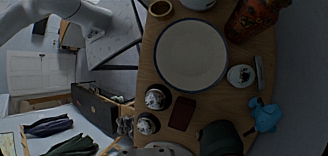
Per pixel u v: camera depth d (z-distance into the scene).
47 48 1.224
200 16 0.258
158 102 0.254
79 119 1.004
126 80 1.433
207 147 0.160
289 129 0.070
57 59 1.458
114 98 1.249
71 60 1.851
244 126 0.213
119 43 0.405
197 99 0.265
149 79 0.308
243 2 0.098
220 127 0.199
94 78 1.691
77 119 0.983
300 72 0.077
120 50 0.418
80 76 1.896
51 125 0.499
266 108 0.129
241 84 0.200
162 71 0.278
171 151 0.110
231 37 0.209
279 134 0.099
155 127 0.284
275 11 0.058
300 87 0.072
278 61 0.181
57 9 0.164
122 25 0.402
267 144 0.128
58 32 1.314
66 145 0.399
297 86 0.084
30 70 0.761
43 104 2.179
